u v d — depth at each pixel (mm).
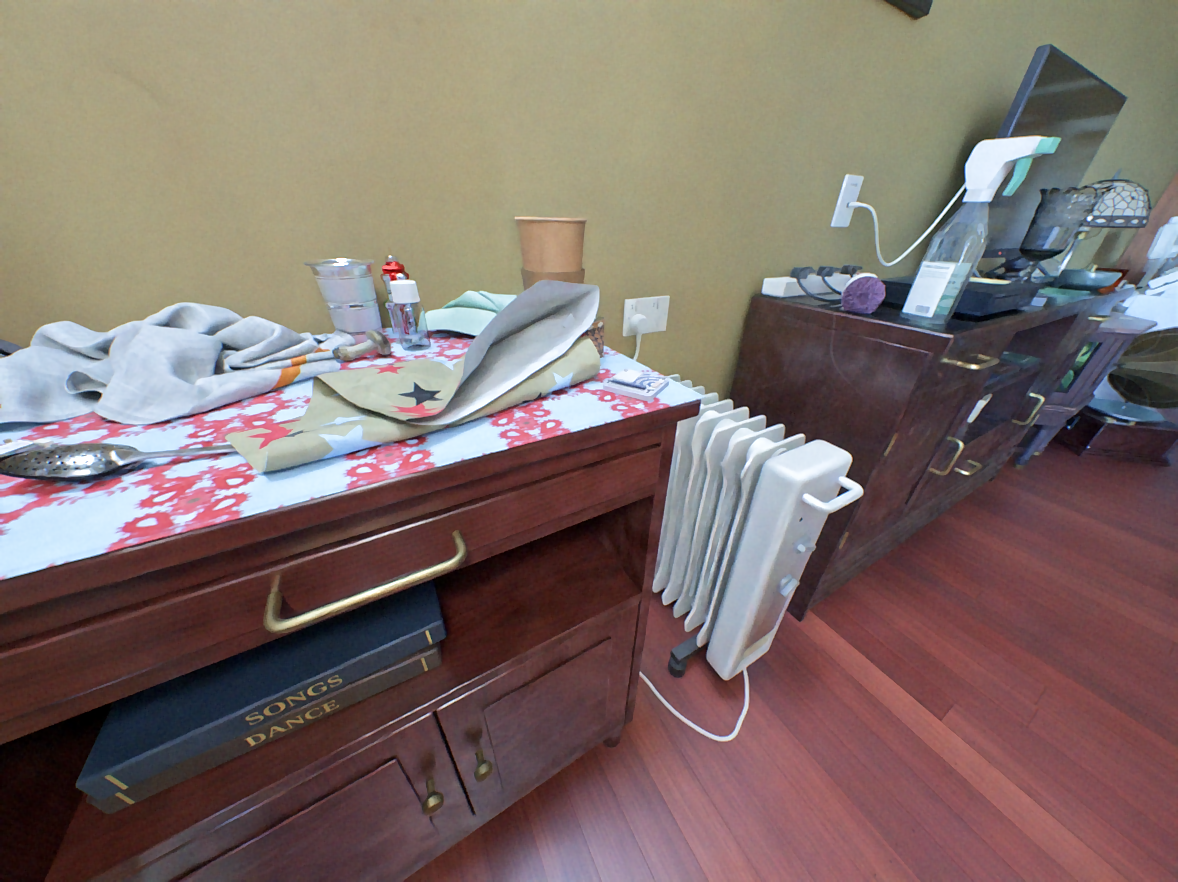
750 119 745
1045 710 832
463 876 606
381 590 255
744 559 643
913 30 851
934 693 858
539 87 551
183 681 345
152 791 321
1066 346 1141
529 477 323
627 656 577
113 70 372
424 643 403
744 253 893
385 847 464
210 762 336
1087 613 1045
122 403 303
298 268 506
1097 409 1772
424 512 286
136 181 409
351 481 241
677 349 923
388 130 490
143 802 321
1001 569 1174
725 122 721
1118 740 785
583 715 583
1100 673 904
